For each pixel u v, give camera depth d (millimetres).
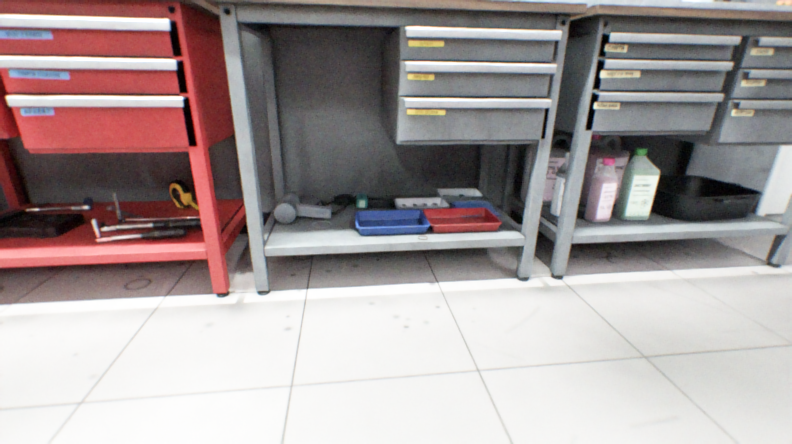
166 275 1411
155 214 1508
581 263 1544
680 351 1051
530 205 1296
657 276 1450
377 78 1624
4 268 1446
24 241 1254
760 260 1590
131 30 982
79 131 1048
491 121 1179
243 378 938
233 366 976
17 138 1537
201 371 958
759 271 1499
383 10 1041
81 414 833
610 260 1572
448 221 1471
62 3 949
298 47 1546
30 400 868
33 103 989
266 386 915
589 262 1553
